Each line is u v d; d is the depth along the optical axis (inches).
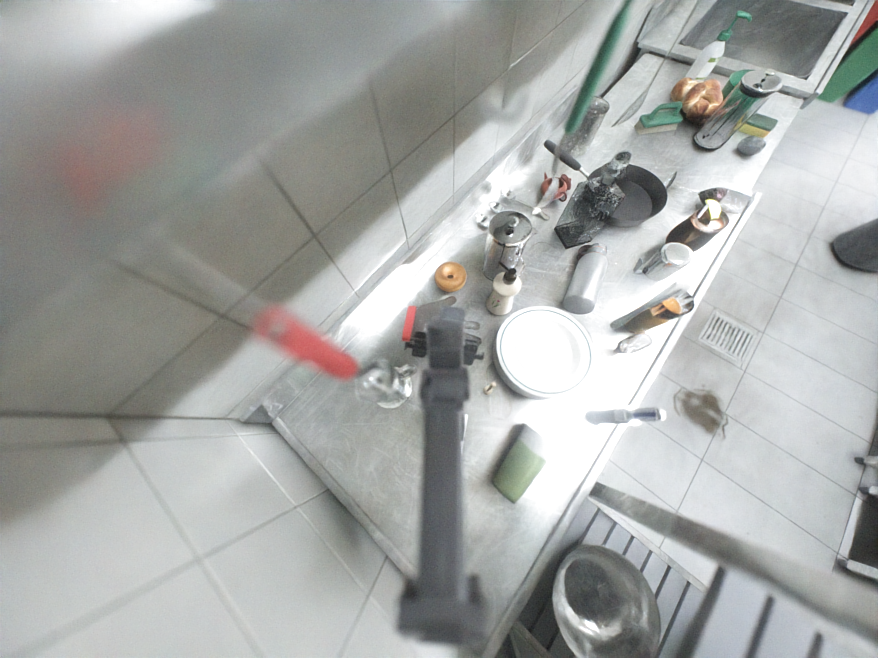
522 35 21.95
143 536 10.99
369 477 23.82
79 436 12.46
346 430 25.37
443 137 21.94
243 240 14.36
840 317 60.25
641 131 37.37
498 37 19.97
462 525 10.83
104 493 11.27
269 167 13.20
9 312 2.01
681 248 26.04
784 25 47.76
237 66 2.16
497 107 25.36
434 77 17.65
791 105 37.95
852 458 50.72
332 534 19.57
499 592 20.44
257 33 2.14
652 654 22.93
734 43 52.39
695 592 26.73
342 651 13.02
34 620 7.47
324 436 25.31
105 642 8.04
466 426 24.82
